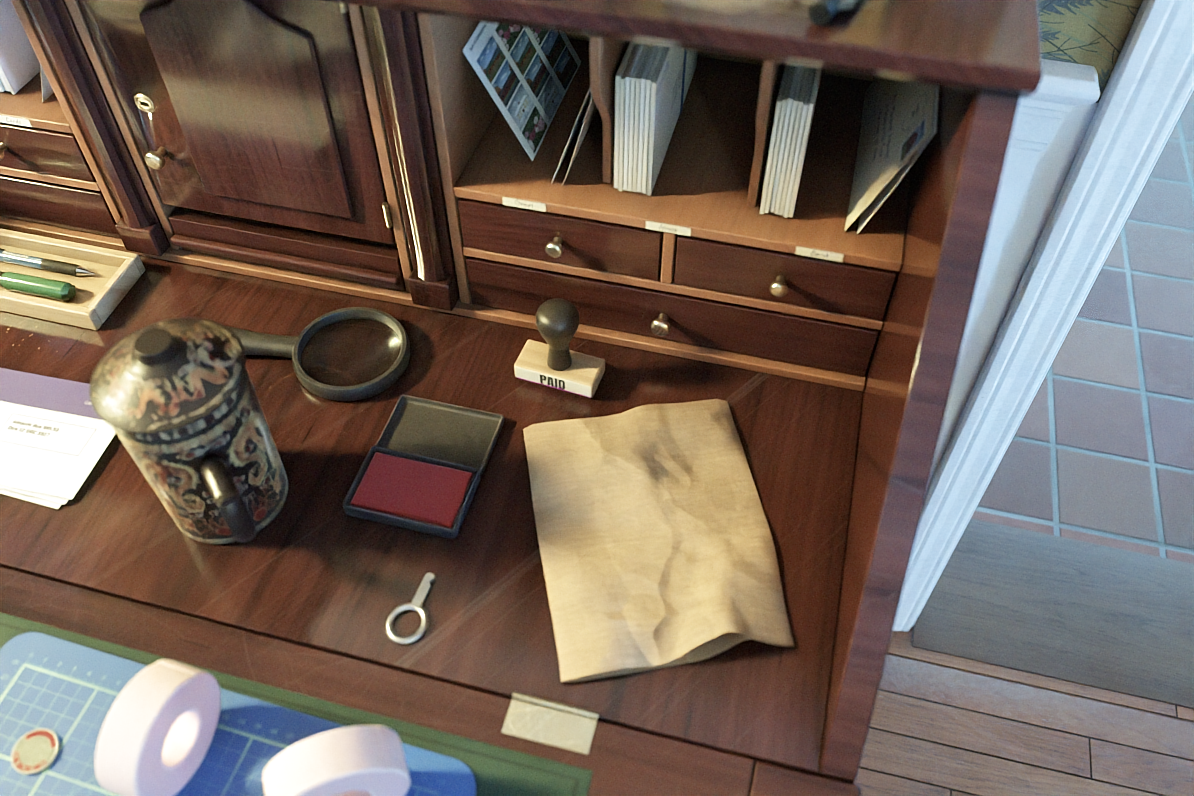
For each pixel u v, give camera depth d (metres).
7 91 0.745
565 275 0.707
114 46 0.649
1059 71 0.739
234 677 0.570
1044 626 1.405
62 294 0.751
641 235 0.658
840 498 0.651
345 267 0.752
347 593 0.606
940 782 1.275
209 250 0.771
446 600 0.603
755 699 0.562
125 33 0.638
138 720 0.480
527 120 0.689
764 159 0.651
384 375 0.702
